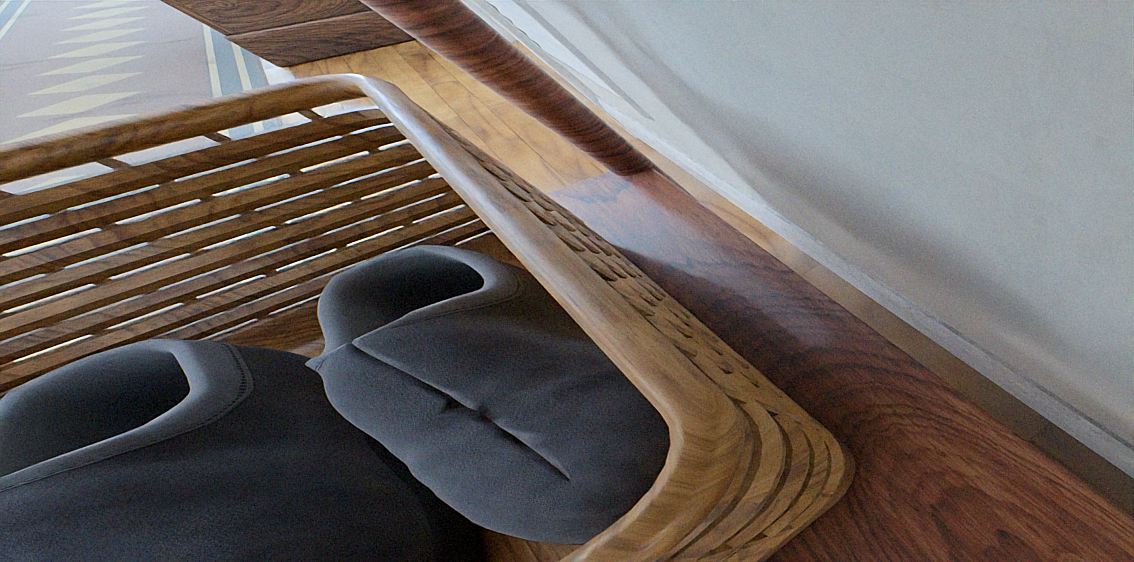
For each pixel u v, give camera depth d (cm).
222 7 90.6
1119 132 7.4
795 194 31.2
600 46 31.0
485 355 15.5
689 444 7.8
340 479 15.9
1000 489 18.6
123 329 19.5
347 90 19.4
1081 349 18.9
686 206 32.0
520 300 19.0
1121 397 21.4
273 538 13.5
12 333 17.8
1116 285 12.0
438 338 15.1
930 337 44.9
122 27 121.6
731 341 24.0
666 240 29.6
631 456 15.0
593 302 10.1
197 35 115.4
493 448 14.4
